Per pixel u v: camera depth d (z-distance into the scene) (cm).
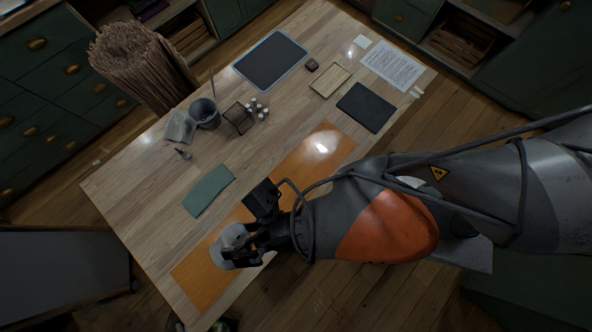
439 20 197.5
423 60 201.6
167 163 81.6
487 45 189.4
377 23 212.8
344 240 30.6
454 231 79.1
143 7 151.6
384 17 198.3
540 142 24.6
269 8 224.5
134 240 73.4
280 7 224.7
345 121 85.9
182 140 81.9
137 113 188.9
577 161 21.3
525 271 110.2
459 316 139.8
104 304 144.8
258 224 48.0
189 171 80.5
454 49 182.7
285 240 37.0
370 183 31.1
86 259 116.9
